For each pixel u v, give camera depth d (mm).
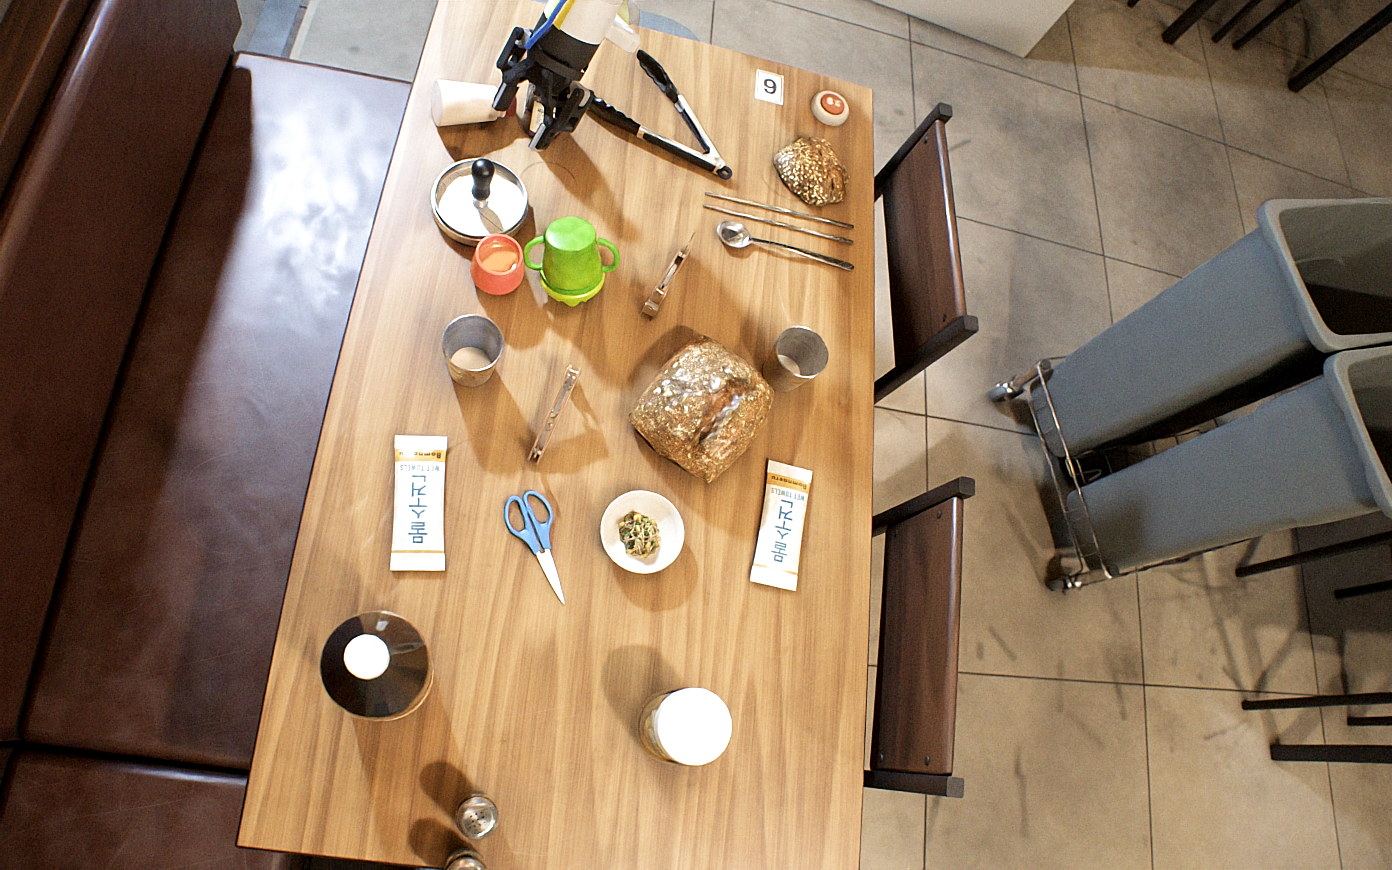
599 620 1017
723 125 1298
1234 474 1496
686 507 1090
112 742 1064
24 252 853
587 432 1088
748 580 1080
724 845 969
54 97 893
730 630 1053
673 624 1038
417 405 1044
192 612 1141
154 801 1054
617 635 1017
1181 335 1571
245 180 1361
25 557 950
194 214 1320
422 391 1051
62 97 895
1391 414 1615
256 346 1282
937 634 1008
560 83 997
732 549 1087
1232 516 1515
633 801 960
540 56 972
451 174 1141
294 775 879
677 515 1054
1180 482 1622
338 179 1403
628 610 1030
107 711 1073
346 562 964
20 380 886
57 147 884
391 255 1096
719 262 1217
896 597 1130
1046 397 1974
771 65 1364
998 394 2089
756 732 1021
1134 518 1752
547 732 961
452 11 1243
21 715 1054
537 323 1118
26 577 958
